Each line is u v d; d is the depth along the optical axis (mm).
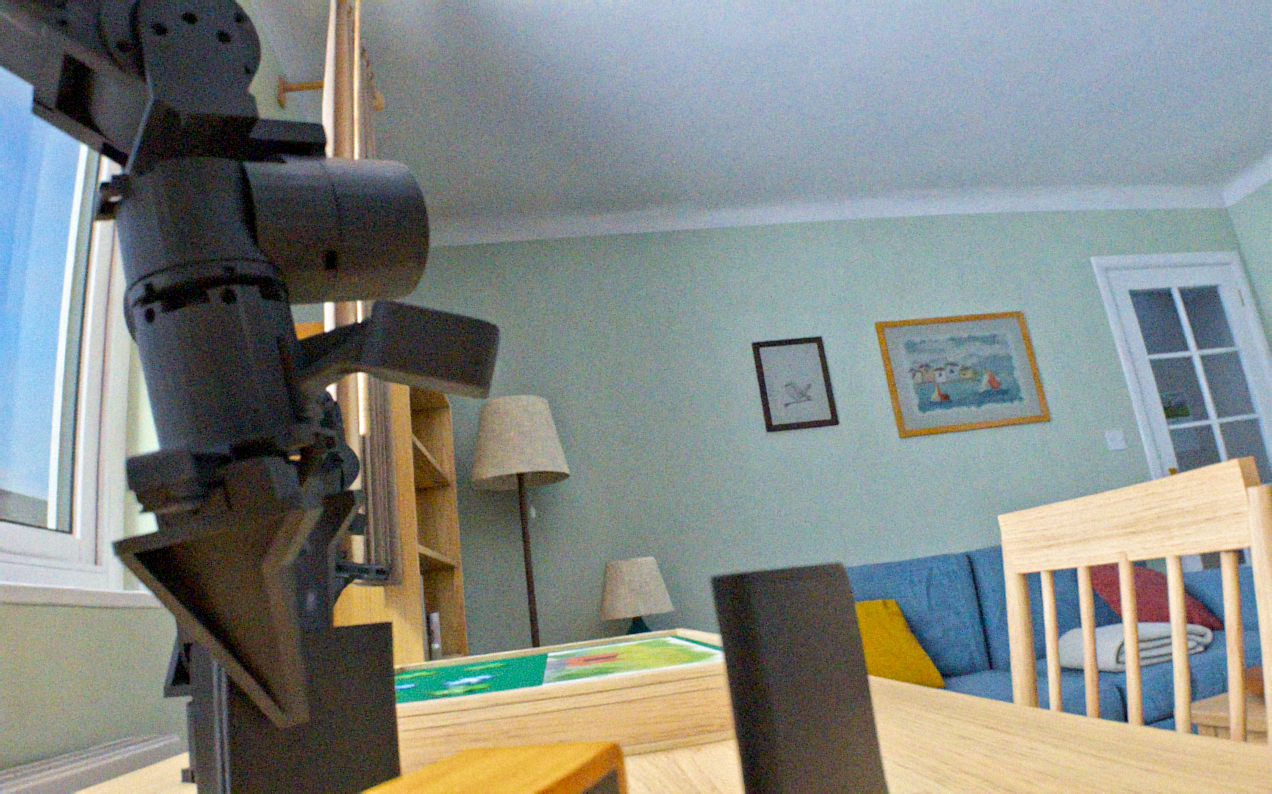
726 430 2918
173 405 244
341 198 286
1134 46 2331
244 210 263
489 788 131
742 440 2914
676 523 2805
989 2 2094
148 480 186
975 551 2717
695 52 2200
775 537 2830
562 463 2539
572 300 2991
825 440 2949
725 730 480
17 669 729
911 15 2129
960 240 3250
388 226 300
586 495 2797
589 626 2678
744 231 3149
